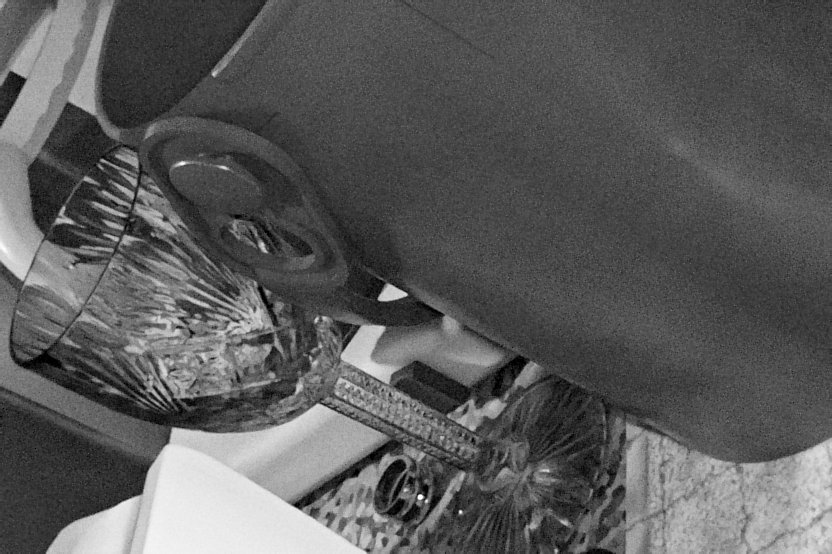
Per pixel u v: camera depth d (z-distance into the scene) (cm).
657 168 45.4
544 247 46.2
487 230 45.9
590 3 43.9
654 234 46.2
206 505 16.9
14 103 64.8
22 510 52.4
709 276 47.0
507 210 45.4
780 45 46.3
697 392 49.9
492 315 48.9
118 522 17.9
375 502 67.7
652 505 56.1
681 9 45.0
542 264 46.6
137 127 45.5
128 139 46.5
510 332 49.6
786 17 46.5
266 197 45.6
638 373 49.7
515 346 50.6
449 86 43.4
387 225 46.2
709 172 45.8
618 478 58.7
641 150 45.1
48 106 65.3
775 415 50.2
